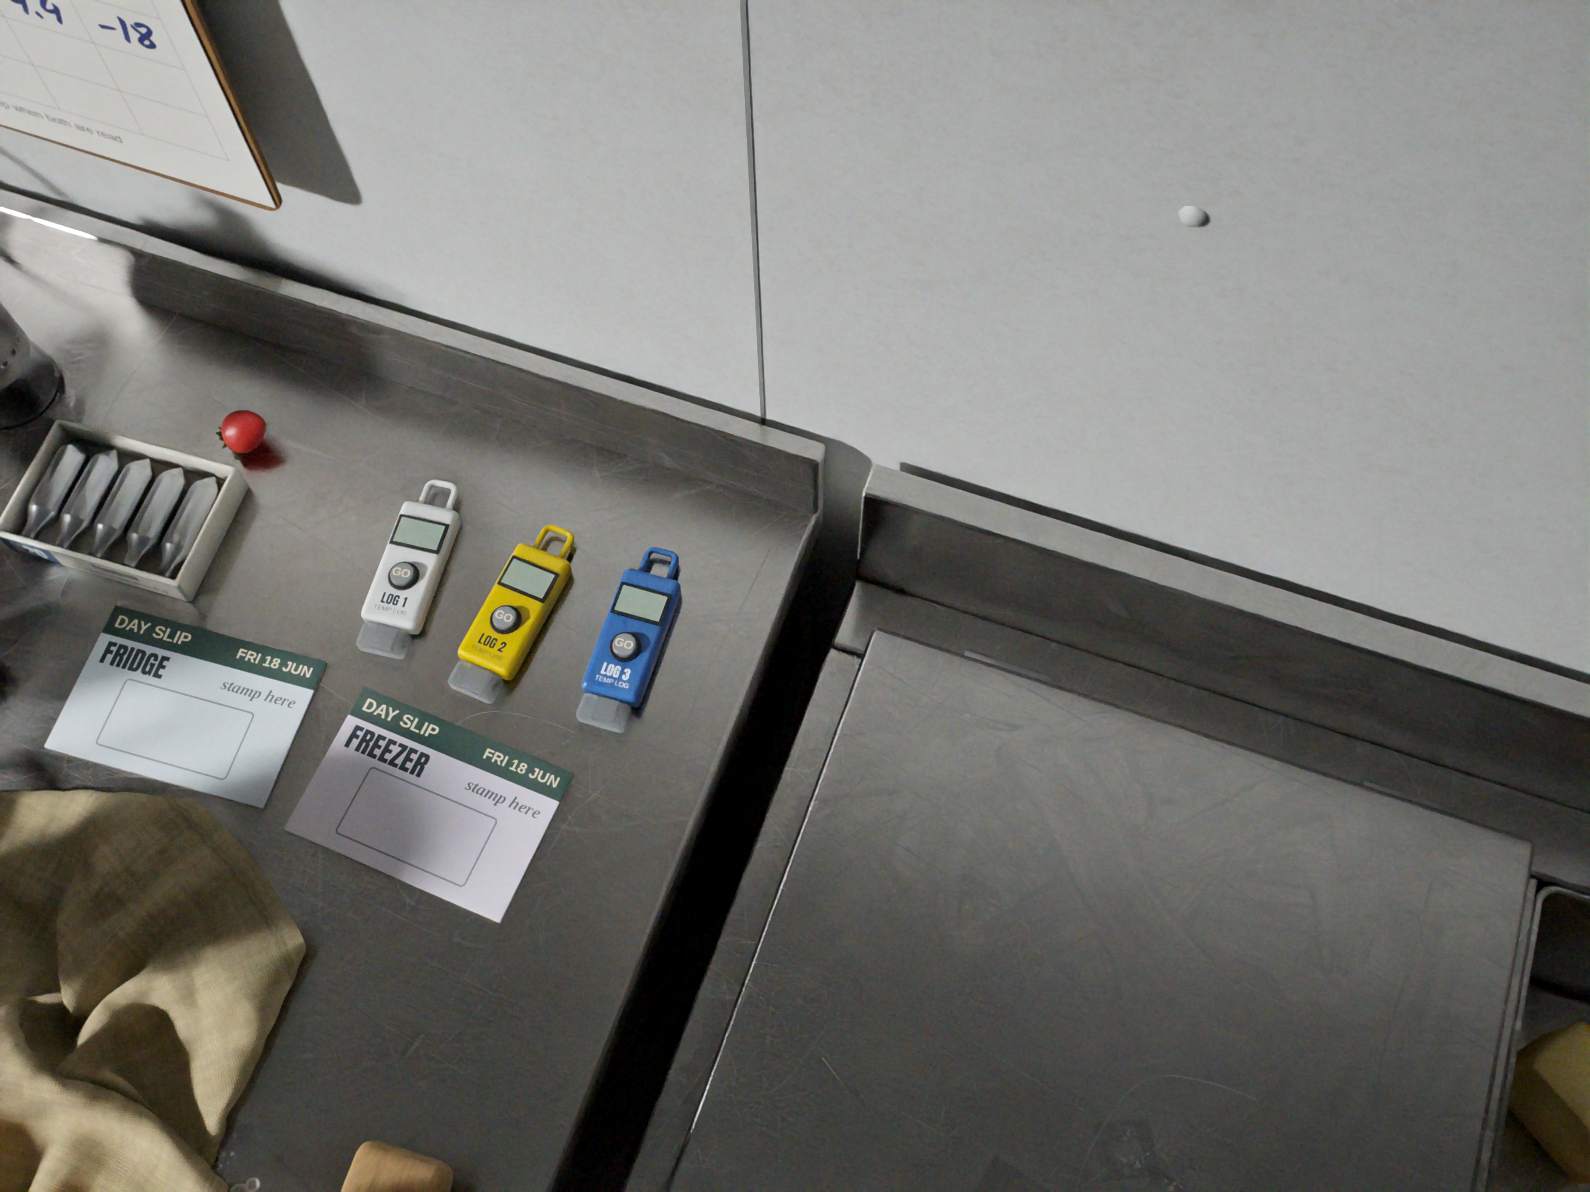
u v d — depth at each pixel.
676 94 0.627
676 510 0.875
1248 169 0.555
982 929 0.802
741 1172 0.755
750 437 0.825
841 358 0.759
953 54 0.556
